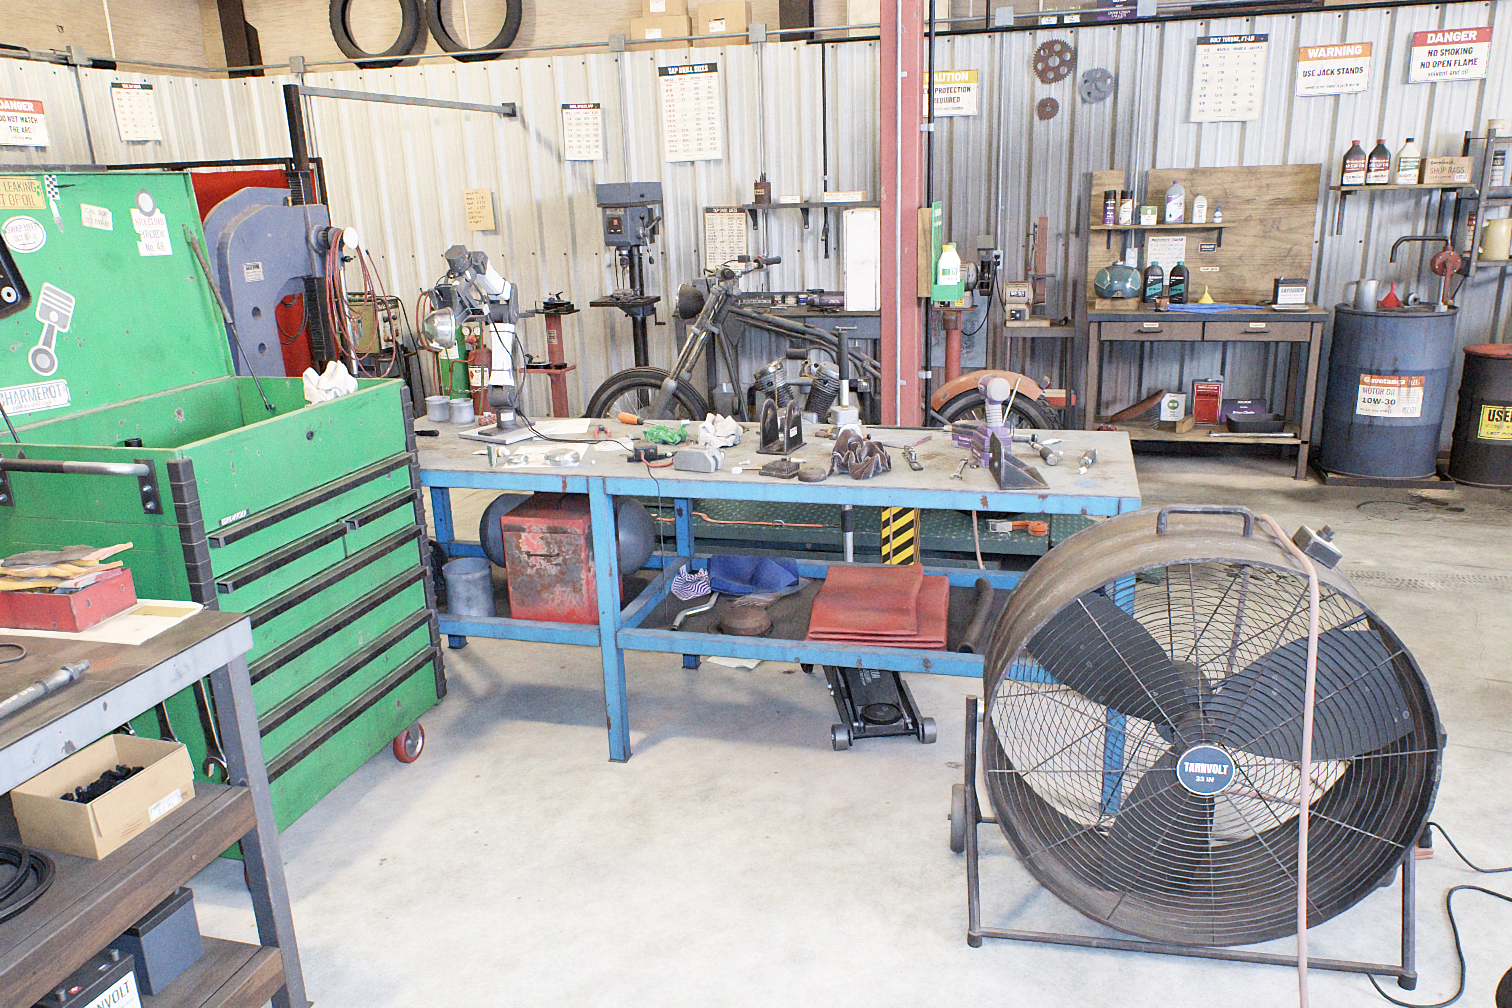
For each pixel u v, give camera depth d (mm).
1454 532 5155
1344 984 2362
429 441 3599
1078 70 6319
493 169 7422
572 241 7399
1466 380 5818
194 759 2588
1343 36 5955
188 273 3155
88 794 2089
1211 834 2743
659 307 7395
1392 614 4257
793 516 5116
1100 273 6208
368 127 7568
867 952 2508
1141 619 4290
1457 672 3764
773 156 6914
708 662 4039
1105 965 2442
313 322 3814
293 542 2735
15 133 6307
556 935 2600
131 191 2972
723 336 5062
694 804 3125
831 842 2926
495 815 3104
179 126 7497
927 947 2518
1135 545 2311
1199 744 2241
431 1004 2394
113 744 2186
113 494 2429
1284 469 6296
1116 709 2263
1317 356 5885
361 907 2725
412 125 7481
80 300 2812
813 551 5191
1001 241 6715
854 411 3186
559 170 7304
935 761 3309
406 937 2611
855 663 3071
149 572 2463
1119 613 2321
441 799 3194
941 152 6659
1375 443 5890
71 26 6829
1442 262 5669
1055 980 2402
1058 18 6434
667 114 6986
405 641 3210
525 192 7407
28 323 2672
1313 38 6005
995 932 2503
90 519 2466
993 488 2855
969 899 2531
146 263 3014
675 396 5180
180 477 2356
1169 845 2499
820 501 2963
